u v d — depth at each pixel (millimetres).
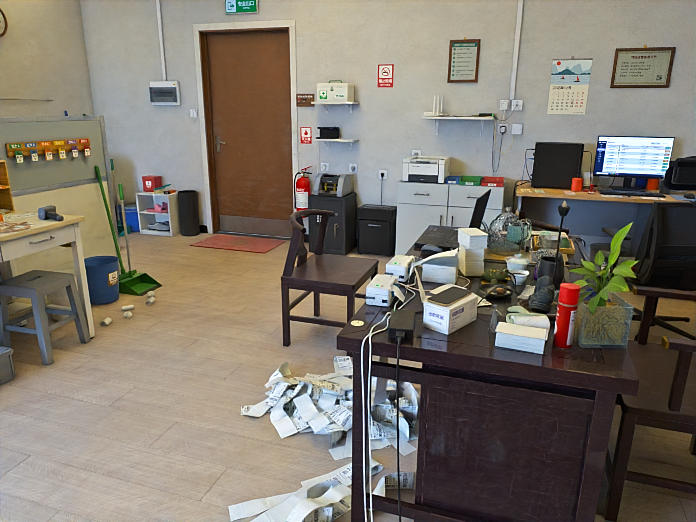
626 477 1757
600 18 4131
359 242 5027
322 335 3261
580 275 2100
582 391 1448
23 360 2914
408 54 4662
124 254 4996
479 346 1469
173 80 5473
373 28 4696
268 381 2711
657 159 4081
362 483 1729
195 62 5338
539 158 4196
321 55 4910
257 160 5520
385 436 2231
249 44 5199
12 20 4873
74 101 5629
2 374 2645
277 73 5189
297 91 5080
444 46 4549
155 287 4085
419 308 1743
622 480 1755
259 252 5076
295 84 5055
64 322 2974
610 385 1316
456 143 4740
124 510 1841
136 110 5717
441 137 4768
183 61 5377
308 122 5131
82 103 5732
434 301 1563
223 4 5077
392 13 4610
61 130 3568
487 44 4438
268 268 4599
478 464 1614
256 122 5405
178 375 2765
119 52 5586
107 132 5917
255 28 5029
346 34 4785
